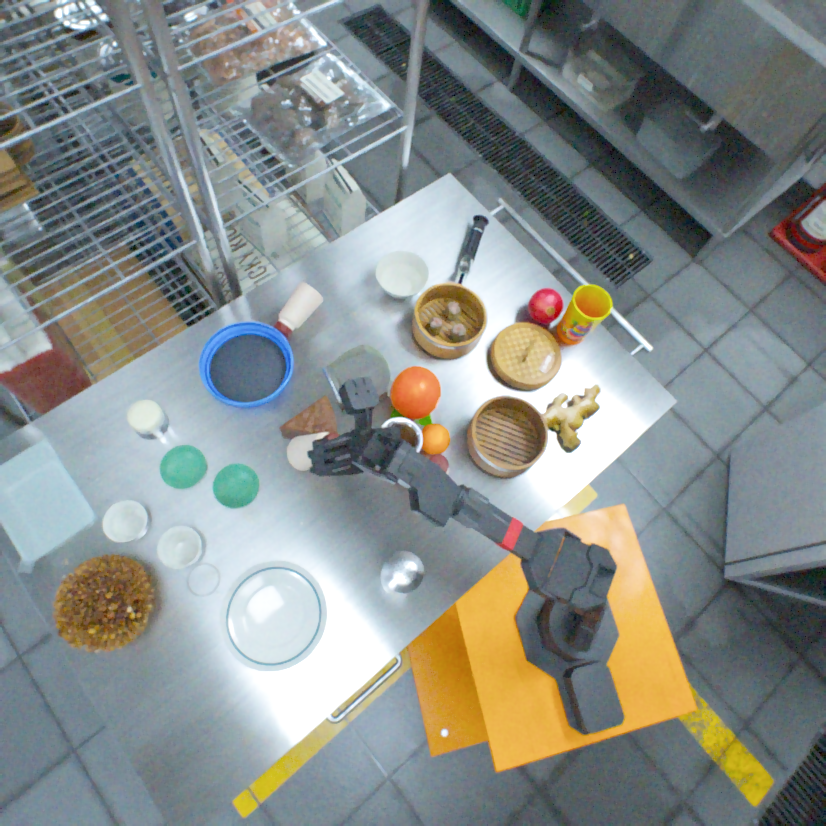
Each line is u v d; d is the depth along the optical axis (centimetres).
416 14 104.8
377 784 164.4
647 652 123.9
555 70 252.4
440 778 166.6
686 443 214.4
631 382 129.6
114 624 90.5
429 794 164.8
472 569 110.9
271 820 158.6
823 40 207.6
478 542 113.0
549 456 121.1
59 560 103.8
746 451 203.3
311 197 161.3
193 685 98.8
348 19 279.8
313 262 132.5
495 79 274.8
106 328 157.6
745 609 193.9
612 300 234.6
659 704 120.2
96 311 144.3
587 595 84.9
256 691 99.4
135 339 142.7
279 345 122.9
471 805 164.9
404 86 266.9
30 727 160.6
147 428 108.7
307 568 107.9
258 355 122.1
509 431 120.9
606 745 174.3
